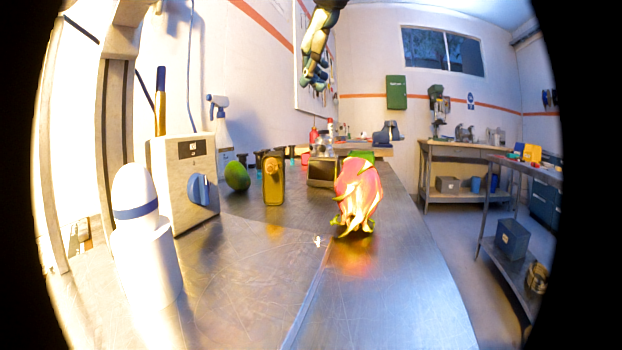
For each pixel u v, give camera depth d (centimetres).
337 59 307.8
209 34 56.6
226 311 10.5
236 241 19.6
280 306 11.3
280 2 106.6
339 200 23.5
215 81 62.7
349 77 304.1
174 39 42.8
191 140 21.4
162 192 18.5
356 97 303.9
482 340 41.7
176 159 19.3
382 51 273.0
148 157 19.7
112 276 9.4
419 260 15.3
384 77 278.8
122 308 7.2
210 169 24.9
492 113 187.4
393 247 18.6
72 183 16.0
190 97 52.4
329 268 17.0
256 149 91.3
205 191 21.2
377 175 24.3
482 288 75.7
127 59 13.0
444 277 11.8
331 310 12.1
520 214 120.9
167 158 18.0
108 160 12.3
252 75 85.0
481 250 114.3
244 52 77.7
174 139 18.9
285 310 11.0
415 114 264.2
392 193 36.6
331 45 273.9
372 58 282.4
